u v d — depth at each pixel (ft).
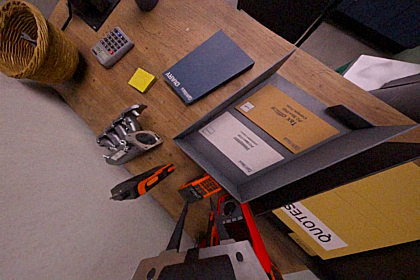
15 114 0.772
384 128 0.477
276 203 0.564
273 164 0.695
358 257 0.592
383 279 0.502
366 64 0.934
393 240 0.558
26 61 1.007
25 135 0.716
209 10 0.737
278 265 0.743
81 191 0.685
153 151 0.929
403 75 0.885
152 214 0.875
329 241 0.626
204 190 0.708
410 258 0.512
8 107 0.777
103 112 1.037
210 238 0.602
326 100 0.617
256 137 0.698
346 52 2.389
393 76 0.899
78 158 0.827
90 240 0.556
